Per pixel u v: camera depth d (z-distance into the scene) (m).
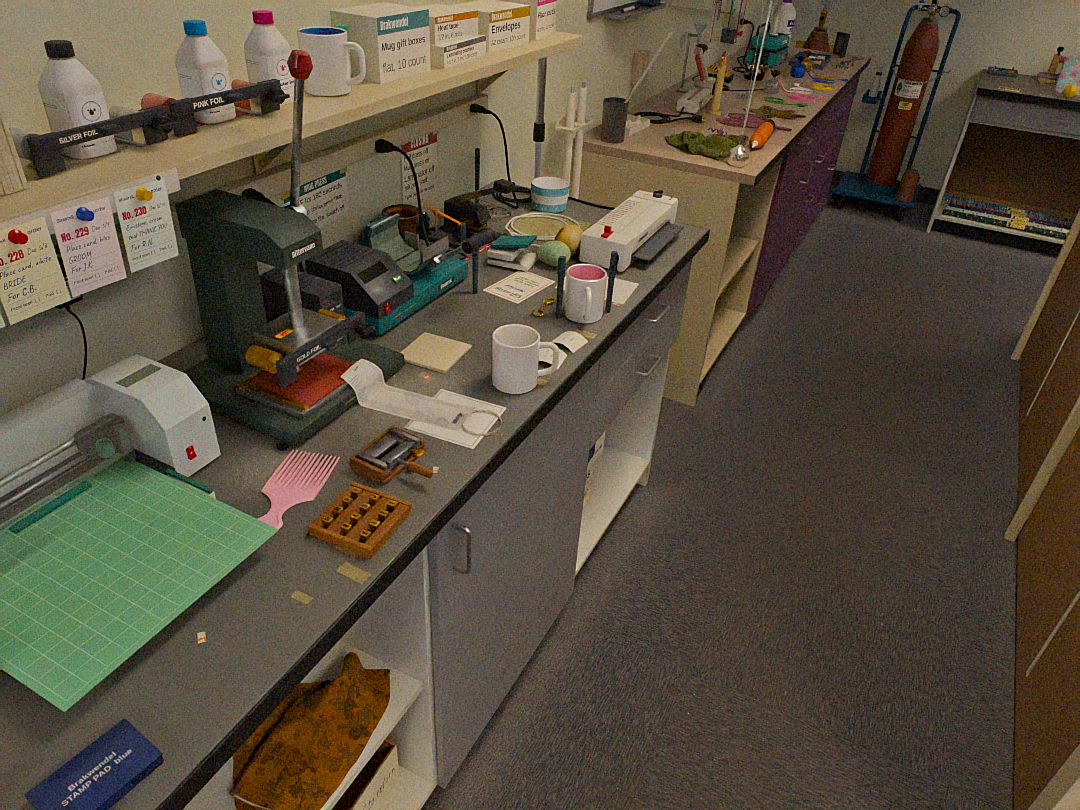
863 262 4.158
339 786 1.236
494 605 1.518
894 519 2.479
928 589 2.238
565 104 2.535
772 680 1.958
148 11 1.178
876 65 4.747
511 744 1.781
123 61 1.168
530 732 1.808
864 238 4.442
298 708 1.298
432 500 1.121
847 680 1.969
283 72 1.244
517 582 1.602
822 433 2.847
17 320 0.887
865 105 4.880
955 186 4.853
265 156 1.436
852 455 2.746
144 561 0.951
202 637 0.908
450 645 1.374
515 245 1.742
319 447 1.209
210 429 1.139
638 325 1.818
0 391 1.155
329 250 1.510
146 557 0.957
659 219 1.896
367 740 1.299
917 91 4.417
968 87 4.580
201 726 0.816
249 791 1.206
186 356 1.406
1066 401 2.387
